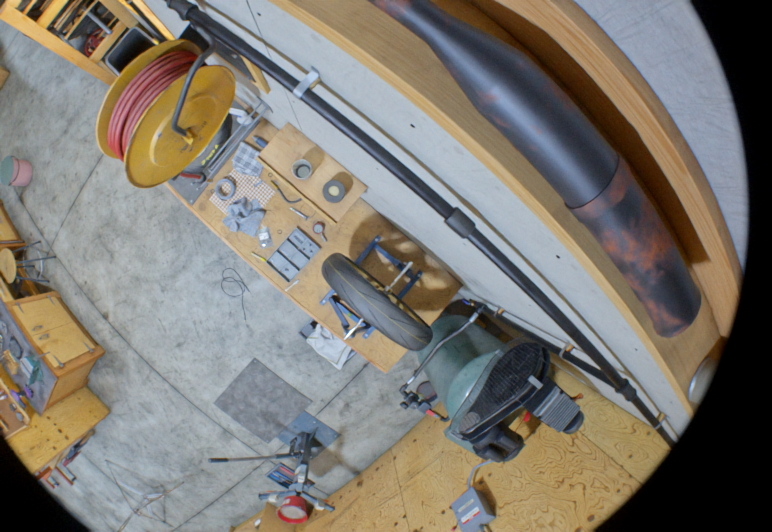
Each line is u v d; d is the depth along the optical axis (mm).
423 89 406
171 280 2860
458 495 1652
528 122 323
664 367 403
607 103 362
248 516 2774
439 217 943
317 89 719
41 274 2855
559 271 544
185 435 2809
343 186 1385
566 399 1129
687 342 394
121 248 2868
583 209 336
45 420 1944
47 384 1932
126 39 2189
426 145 553
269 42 644
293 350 2844
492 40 323
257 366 2830
